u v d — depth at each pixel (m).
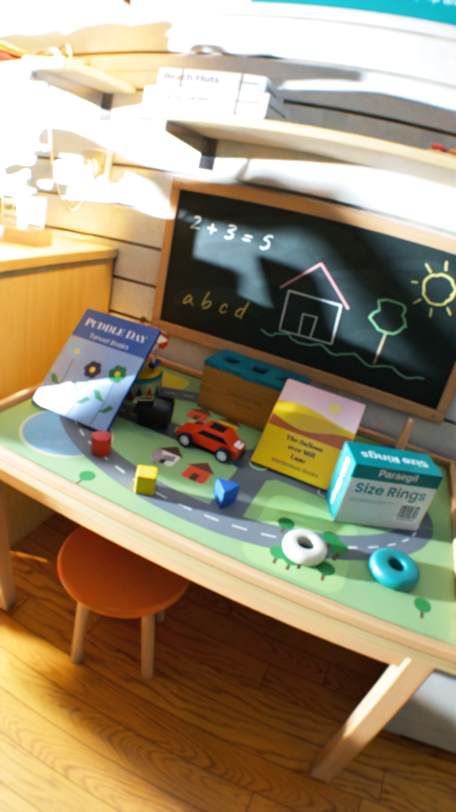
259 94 0.692
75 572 0.787
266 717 0.856
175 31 0.877
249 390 0.946
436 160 0.619
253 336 1.076
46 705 0.783
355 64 0.775
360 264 0.920
